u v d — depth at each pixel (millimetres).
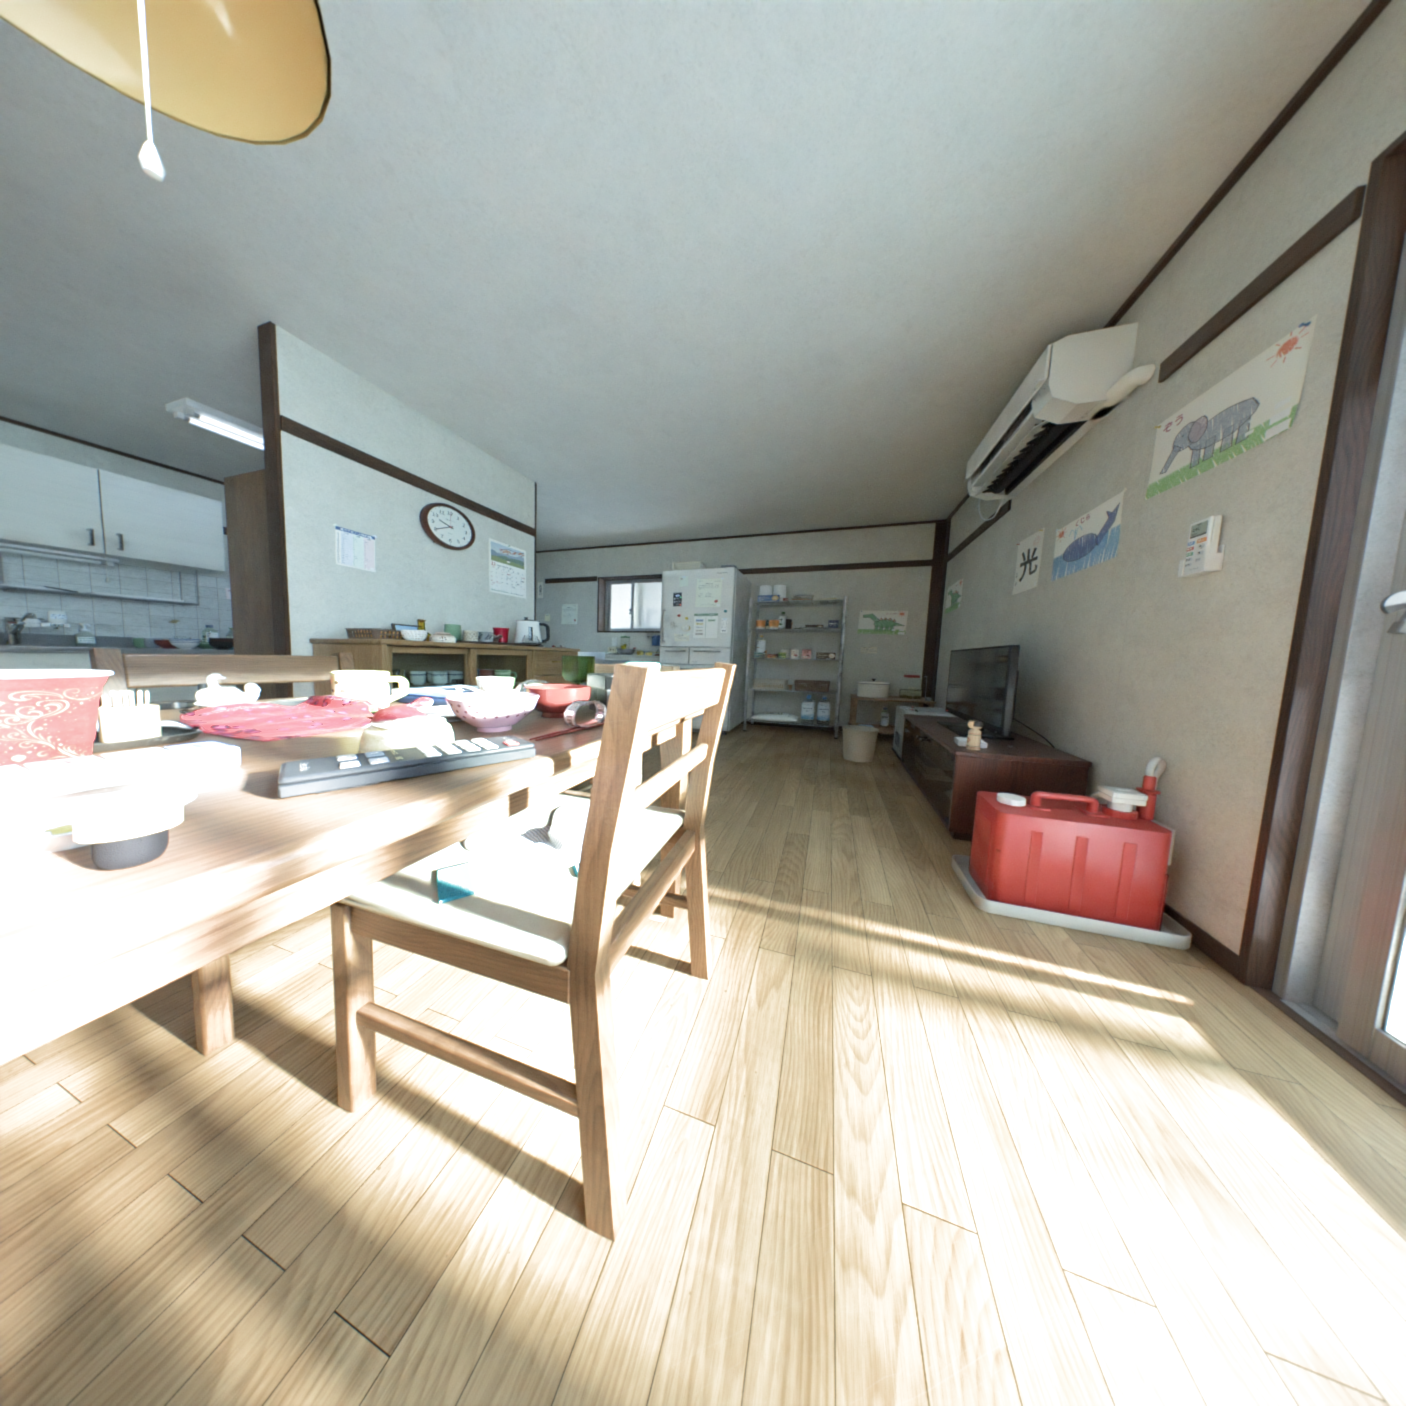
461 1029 652
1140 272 1148
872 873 1161
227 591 2806
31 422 2062
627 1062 605
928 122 840
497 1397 330
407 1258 404
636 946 847
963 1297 388
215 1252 406
